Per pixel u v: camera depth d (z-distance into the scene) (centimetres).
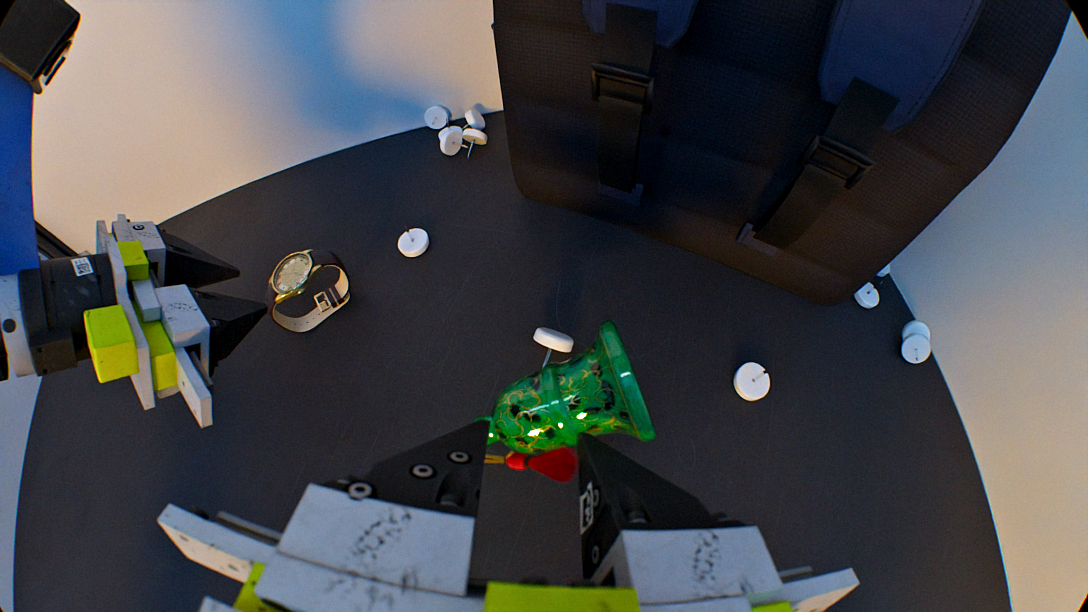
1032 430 14.9
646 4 13.5
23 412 24.4
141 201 36.1
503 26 20.7
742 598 6.6
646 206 29.5
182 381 13.4
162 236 17.7
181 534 6.1
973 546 17.0
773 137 19.1
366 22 29.6
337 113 37.9
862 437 23.4
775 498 22.2
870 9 9.0
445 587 6.4
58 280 9.4
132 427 25.9
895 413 23.8
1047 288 13.4
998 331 18.4
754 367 26.0
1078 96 7.5
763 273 29.4
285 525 22.5
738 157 21.6
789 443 23.9
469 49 35.4
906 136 14.0
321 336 29.9
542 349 28.6
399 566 6.5
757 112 18.3
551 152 28.8
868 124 12.7
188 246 19.6
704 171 23.8
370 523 7.3
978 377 20.7
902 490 20.8
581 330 29.1
